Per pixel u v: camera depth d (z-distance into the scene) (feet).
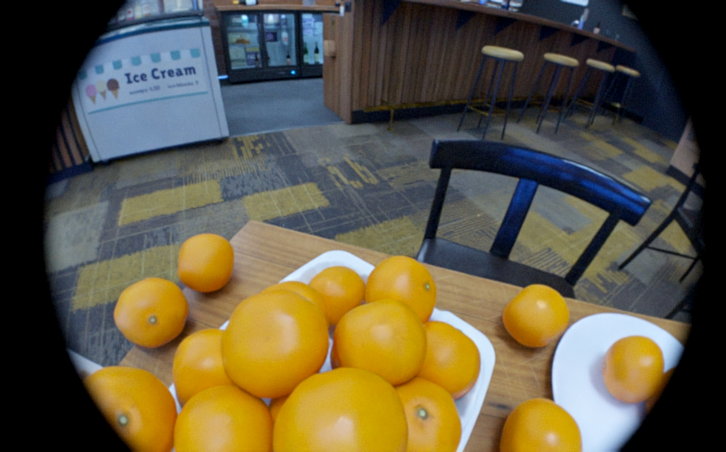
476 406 0.643
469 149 2.164
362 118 8.872
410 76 8.778
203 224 4.782
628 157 9.098
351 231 4.942
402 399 0.516
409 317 0.547
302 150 7.198
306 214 5.211
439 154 2.135
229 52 10.710
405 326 0.530
